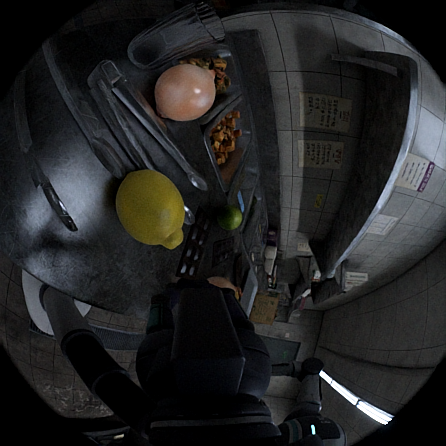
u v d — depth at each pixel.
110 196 0.134
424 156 0.269
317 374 0.304
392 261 0.941
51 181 0.073
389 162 0.259
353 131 0.434
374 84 0.204
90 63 0.057
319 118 0.463
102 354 0.210
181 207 0.141
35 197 0.060
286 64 0.339
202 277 0.332
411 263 0.825
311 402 0.187
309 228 1.035
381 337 0.959
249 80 0.420
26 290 0.206
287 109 0.488
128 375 0.209
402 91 0.100
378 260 1.018
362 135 0.411
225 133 0.438
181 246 0.257
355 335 1.642
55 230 0.081
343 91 0.330
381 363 0.656
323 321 3.627
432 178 0.291
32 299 0.223
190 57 0.233
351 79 0.275
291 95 0.435
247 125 0.509
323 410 0.947
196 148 0.259
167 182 0.135
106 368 0.170
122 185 0.120
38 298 0.255
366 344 1.206
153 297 0.090
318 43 0.219
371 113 0.295
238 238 0.529
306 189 0.781
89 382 0.112
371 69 0.174
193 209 0.278
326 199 0.778
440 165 0.205
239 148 0.490
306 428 0.062
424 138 0.216
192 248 0.274
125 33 0.063
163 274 0.220
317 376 0.295
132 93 0.104
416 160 0.318
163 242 0.137
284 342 3.778
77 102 0.061
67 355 0.150
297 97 0.432
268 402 2.260
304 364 0.359
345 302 2.515
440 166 0.208
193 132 0.243
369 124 0.333
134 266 0.171
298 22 0.173
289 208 0.947
